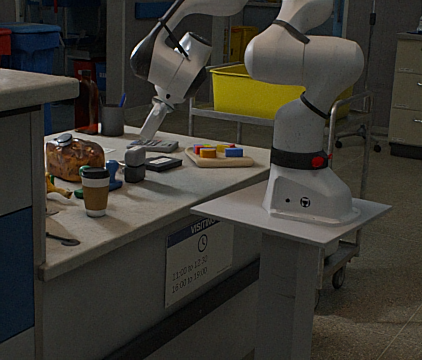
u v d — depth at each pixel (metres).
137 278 1.779
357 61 1.630
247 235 2.253
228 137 6.162
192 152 2.370
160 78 1.849
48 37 4.941
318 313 3.054
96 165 2.045
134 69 1.855
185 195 1.960
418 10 5.982
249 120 2.954
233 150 2.294
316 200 1.669
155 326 1.865
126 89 6.588
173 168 2.217
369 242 3.886
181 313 1.947
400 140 5.659
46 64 5.025
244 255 2.258
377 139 6.316
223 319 2.207
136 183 2.050
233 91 2.998
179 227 1.906
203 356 2.137
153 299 1.856
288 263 1.748
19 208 1.398
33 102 1.283
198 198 1.939
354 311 3.086
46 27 4.913
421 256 3.721
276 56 1.638
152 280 1.837
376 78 6.261
